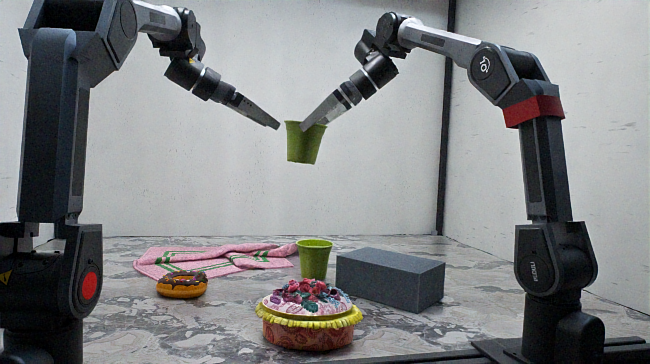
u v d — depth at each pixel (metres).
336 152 1.545
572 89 1.059
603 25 0.976
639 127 0.882
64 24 0.435
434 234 1.638
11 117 1.048
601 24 0.982
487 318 0.803
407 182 1.627
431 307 0.850
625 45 0.917
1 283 0.369
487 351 0.563
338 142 1.545
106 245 1.264
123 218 1.397
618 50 0.934
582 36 1.034
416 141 1.619
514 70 0.554
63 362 0.387
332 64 1.517
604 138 0.964
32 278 0.372
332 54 1.514
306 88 1.504
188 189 1.434
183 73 0.749
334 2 1.502
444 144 1.619
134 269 1.029
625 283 0.905
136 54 1.367
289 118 1.500
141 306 0.793
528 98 0.539
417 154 1.623
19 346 0.365
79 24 0.435
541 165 0.528
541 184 0.527
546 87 0.542
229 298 0.855
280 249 1.178
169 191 1.417
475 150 1.447
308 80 1.503
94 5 0.431
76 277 0.377
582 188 1.024
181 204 1.430
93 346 0.629
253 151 1.475
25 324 0.378
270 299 0.678
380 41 0.812
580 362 0.483
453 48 0.659
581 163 1.029
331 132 1.534
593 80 1.000
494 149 1.354
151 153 1.399
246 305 0.820
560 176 0.529
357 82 0.842
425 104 1.615
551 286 0.497
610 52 0.955
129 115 1.377
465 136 1.511
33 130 0.386
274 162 1.494
